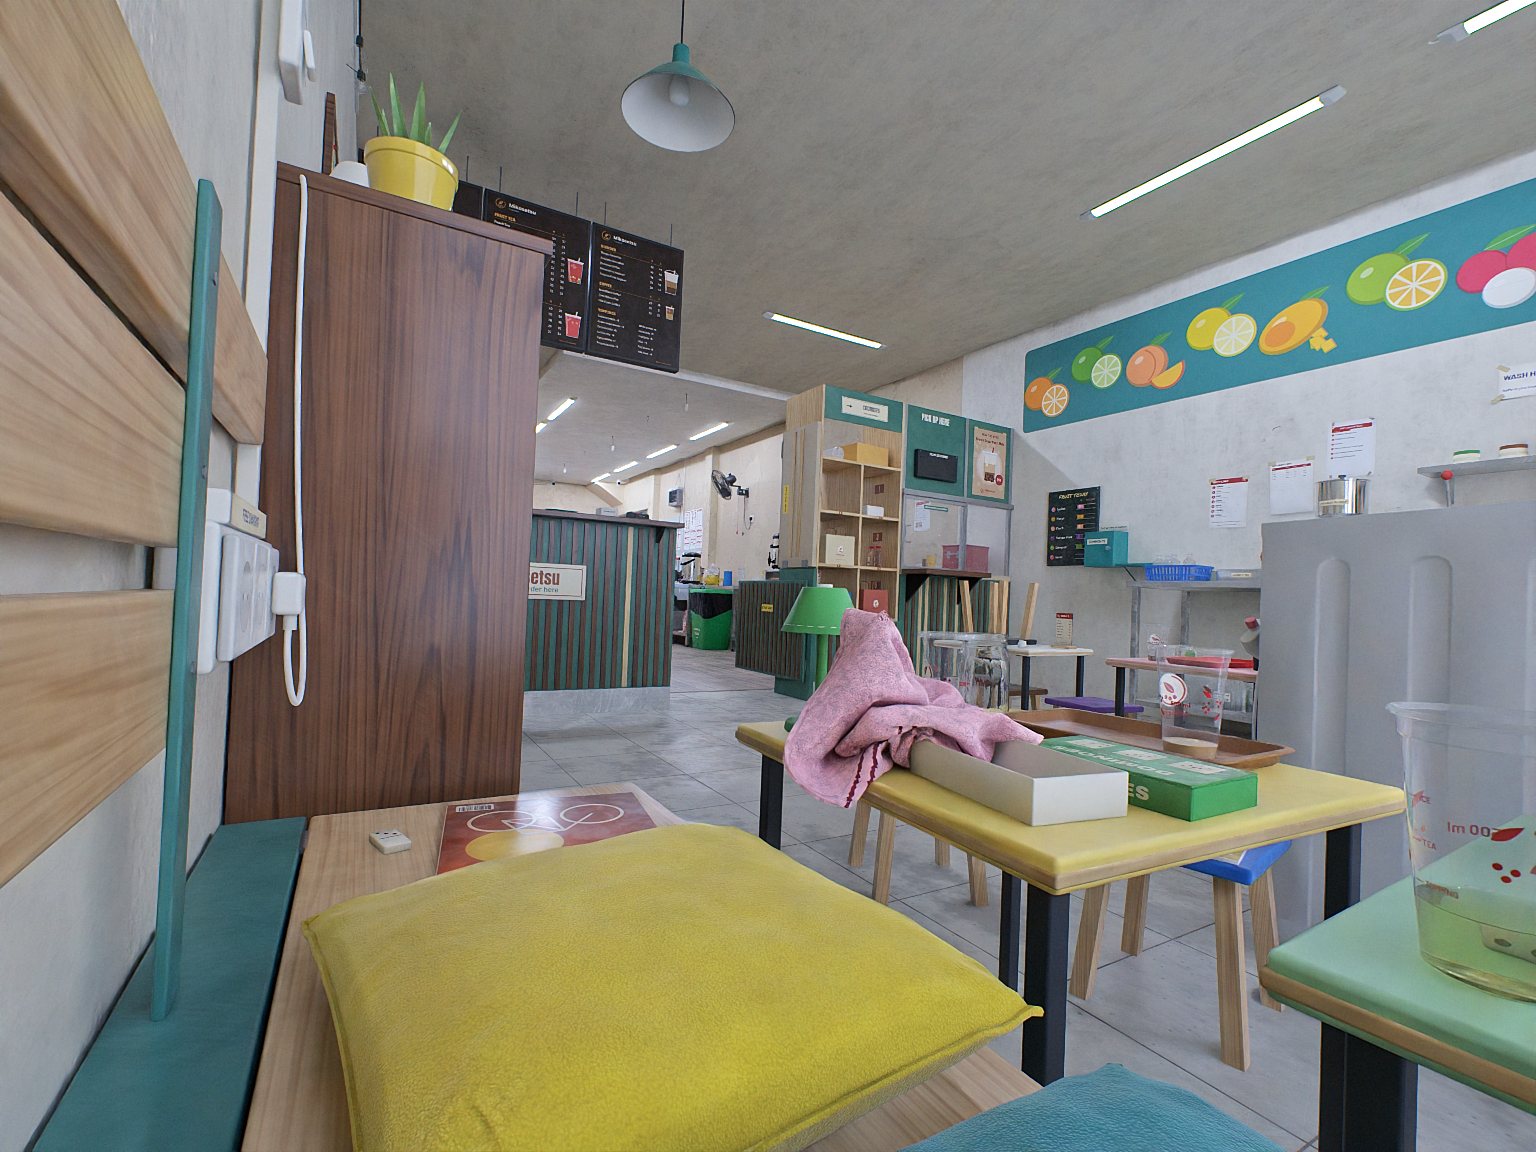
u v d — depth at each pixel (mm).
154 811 480
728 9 2607
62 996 337
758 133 3298
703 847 475
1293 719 1365
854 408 4776
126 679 315
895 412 4966
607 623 3867
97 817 372
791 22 2654
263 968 443
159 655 366
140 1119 317
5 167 226
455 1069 261
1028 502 5457
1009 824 574
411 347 815
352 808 787
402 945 351
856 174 3585
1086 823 585
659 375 6718
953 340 5786
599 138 3382
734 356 6388
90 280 326
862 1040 311
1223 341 4259
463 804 770
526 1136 235
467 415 847
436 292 829
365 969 345
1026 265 4466
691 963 325
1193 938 1455
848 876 1708
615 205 3964
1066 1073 1016
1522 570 1062
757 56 2828
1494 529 1095
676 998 302
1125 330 4817
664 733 3351
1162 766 672
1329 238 3809
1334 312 3773
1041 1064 533
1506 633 1076
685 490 11305
